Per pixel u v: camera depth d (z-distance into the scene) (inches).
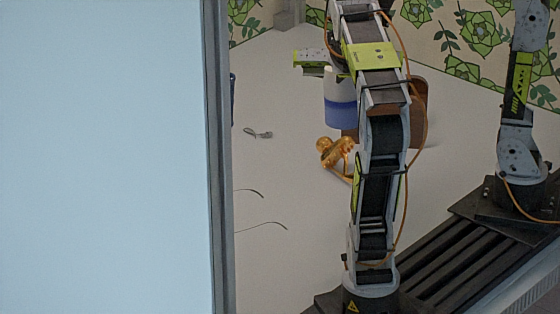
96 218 70.49
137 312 71.37
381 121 75.83
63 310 76.63
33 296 78.36
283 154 107.80
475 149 108.24
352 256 83.26
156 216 66.68
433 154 107.61
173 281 67.91
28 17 67.43
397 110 106.88
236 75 119.79
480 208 96.33
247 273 93.79
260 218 99.78
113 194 68.52
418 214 100.08
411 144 108.23
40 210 74.04
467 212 96.96
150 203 66.59
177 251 66.63
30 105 70.52
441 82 118.29
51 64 67.69
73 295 75.22
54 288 76.35
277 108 114.44
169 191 65.09
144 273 69.44
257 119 112.81
